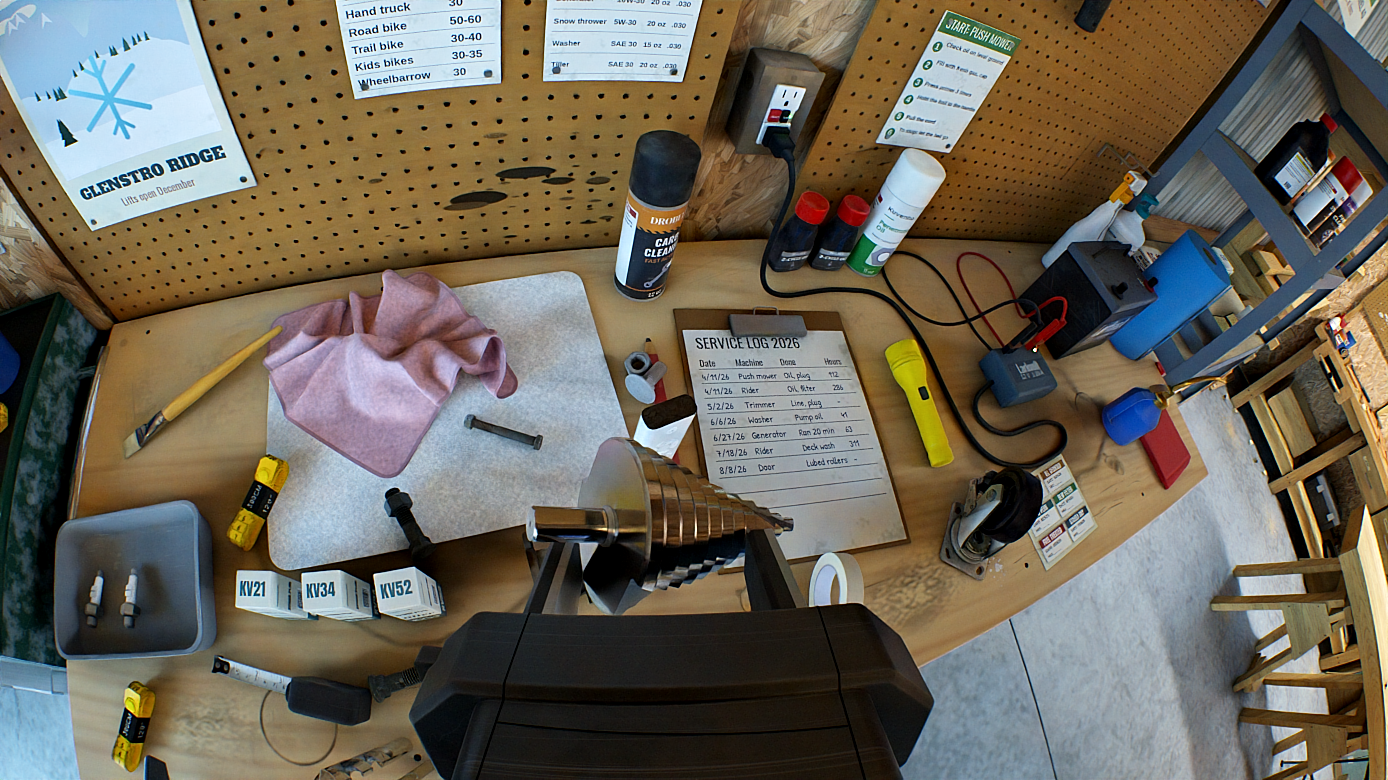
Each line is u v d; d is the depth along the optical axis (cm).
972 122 61.0
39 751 56.4
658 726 8.6
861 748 7.9
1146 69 53.3
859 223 64.2
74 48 20.1
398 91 40.2
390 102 41.1
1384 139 40.5
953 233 84.6
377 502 45.4
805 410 59.9
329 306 53.8
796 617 11.1
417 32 35.9
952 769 116.2
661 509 14.8
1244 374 263.4
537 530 15.2
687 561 15.6
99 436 39.9
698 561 16.2
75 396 41.6
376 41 35.1
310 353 48.8
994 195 76.9
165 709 30.0
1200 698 134.7
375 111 41.3
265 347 50.7
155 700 30.0
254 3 27.4
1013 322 77.4
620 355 59.3
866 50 48.7
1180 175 108.7
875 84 53.2
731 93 53.7
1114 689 134.0
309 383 47.4
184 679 32.2
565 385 55.6
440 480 47.9
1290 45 59.2
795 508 53.6
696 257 69.1
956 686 129.4
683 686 9.3
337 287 56.4
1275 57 64.1
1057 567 56.2
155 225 39.9
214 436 44.4
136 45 24.0
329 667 37.4
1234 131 92.7
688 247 69.8
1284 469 203.0
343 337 50.3
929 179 57.8
